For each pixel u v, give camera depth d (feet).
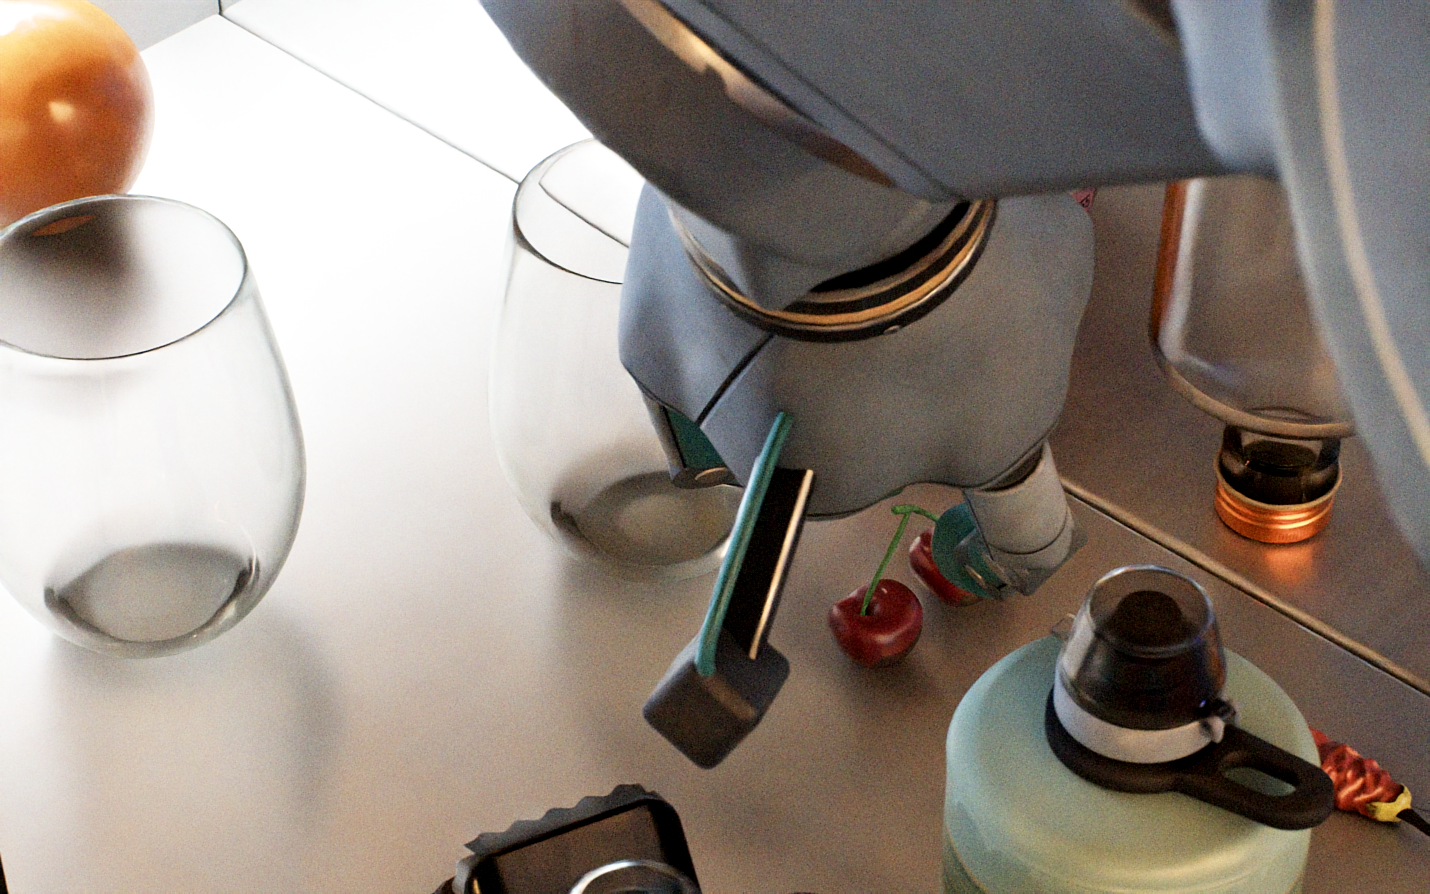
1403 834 2.638
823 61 1.360
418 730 2.728
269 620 2.831
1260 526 2.893
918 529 2.922
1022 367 2.050
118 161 3.160
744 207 1.615
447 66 3.492
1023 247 2.023
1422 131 0.717
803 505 2.057
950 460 2.078
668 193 1.609
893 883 2.597
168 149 3.374
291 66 3.492
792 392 2.010
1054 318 2.053
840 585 2.865
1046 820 2.090
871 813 2.655
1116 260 3.228
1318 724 2.733
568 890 2.336
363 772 2.691
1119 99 1.155
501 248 3.243
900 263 1.898
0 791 2.675
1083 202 3.206
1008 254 2.011
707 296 2.013
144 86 3.193
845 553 2.897
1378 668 2.799
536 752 2.709
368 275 3.209
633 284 2.105
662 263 2.060
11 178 3.113
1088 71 1.148
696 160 1.597
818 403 2.012
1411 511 0.787
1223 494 2.911
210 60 3.501
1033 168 1.307
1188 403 3.057
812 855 2.620
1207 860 2.071
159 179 3.333
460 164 3.354
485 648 2.804
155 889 2.592
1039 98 1.215
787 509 2.053
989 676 2.195
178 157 3.363
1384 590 2.860
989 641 2.810
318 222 3.277
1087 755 2.108
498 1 1.619
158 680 2.774
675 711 2.001
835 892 2.590
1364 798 2.636
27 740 2.719
